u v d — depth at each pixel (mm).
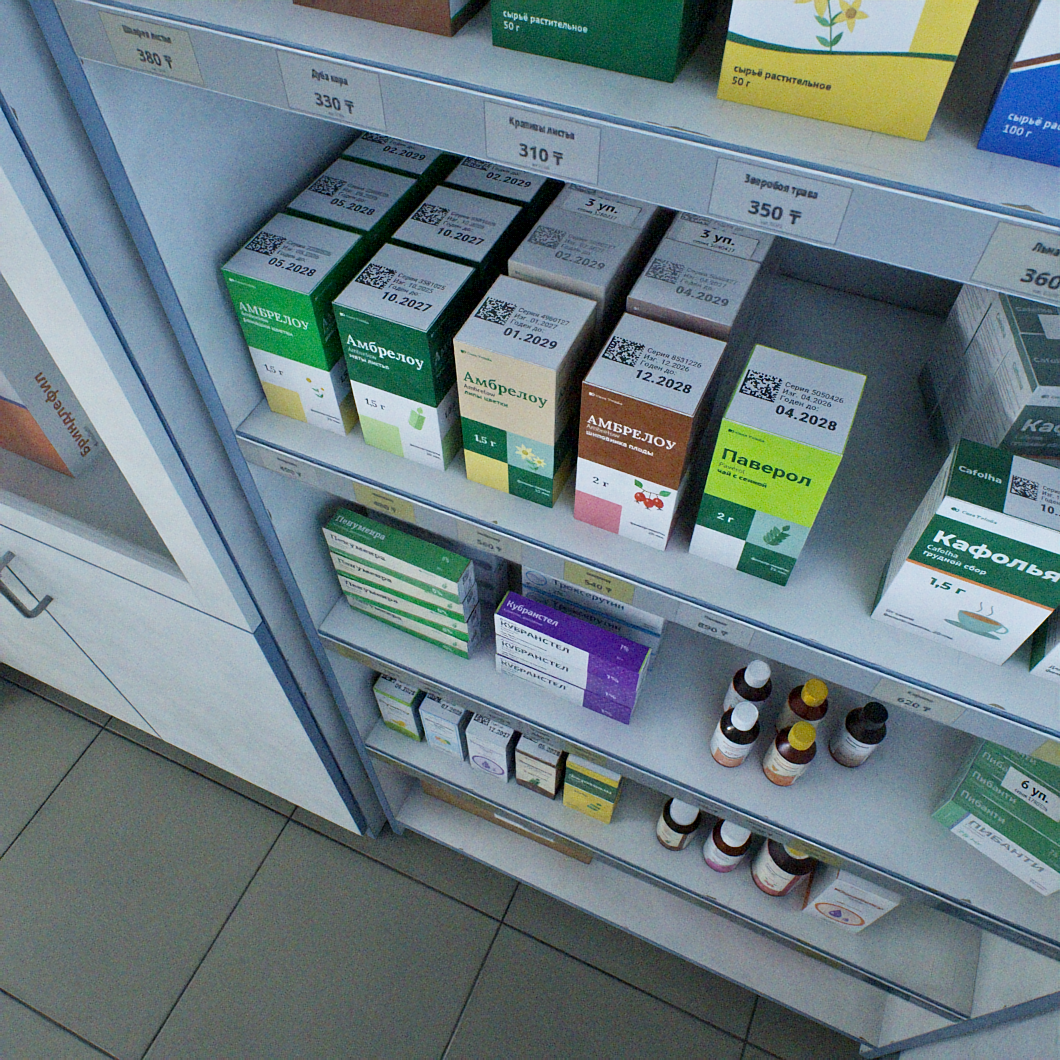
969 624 509
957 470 454
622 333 509
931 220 304
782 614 547
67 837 1446
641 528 566
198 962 1334
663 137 323
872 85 312
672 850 1045
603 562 570
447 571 752
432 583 765
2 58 424
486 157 362
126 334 558
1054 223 292
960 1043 1031
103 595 961
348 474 617
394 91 356
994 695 514
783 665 858
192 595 832
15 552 979
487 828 1370
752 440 473
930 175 307
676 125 326
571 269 544
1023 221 292
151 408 605
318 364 581
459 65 353
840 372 490
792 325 708
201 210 533
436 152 624
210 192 535
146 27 385
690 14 335
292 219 576
